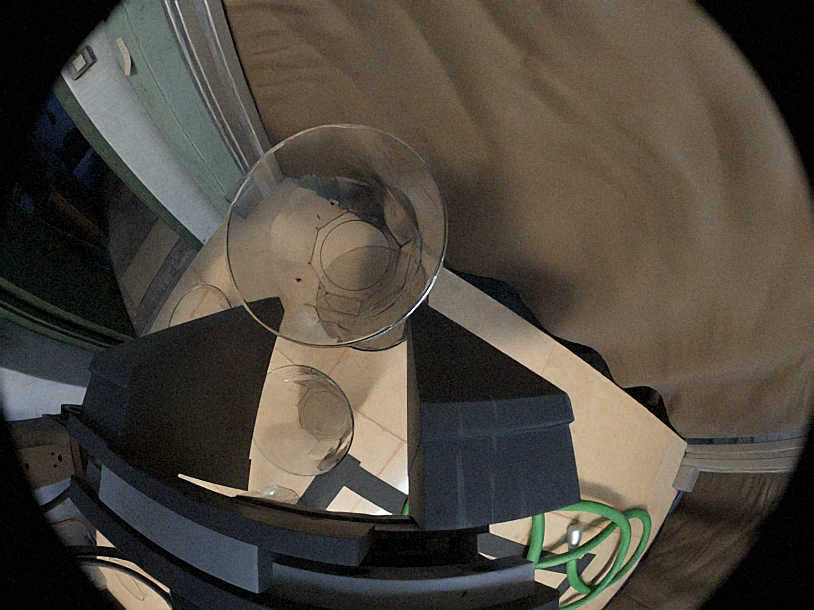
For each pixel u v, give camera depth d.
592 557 0.205
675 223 0.104
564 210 0.176
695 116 0.054
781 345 0.052
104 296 0.953
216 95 0.161
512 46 0.084
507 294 1.302
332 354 0.280
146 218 1.356
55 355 0.387
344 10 0.111
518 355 0.289
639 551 0.188
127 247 1.281
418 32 0.106
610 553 0.204
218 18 0.092
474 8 0.074
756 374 0.104
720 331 0.121
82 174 1.631
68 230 0.791
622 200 0.134
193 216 0.833
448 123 0.157
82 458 0.097
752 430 0.108
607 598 0.166
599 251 0.177
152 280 1.218
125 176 0.573
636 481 0.240
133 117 0.347
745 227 0.057
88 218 0.982
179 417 0.051
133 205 1.394
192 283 0.292
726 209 0.065
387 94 0.170
